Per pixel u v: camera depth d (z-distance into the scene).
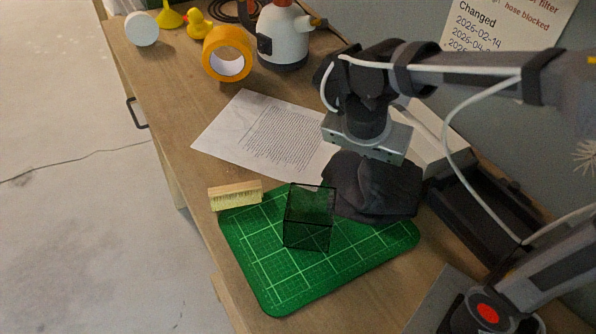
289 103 0.924
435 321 0.594
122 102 2.239
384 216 0.710
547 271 0.401
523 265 0.430
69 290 1.524
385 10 0.945
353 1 1.039
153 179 1.885
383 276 0.650
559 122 0.671
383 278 0.648
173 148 0.826
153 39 1.065
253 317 0.602
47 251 1.629
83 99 2.249
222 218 0.712
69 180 1.871
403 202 0.707
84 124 2.118
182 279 1.562
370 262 0.662
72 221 1.725
